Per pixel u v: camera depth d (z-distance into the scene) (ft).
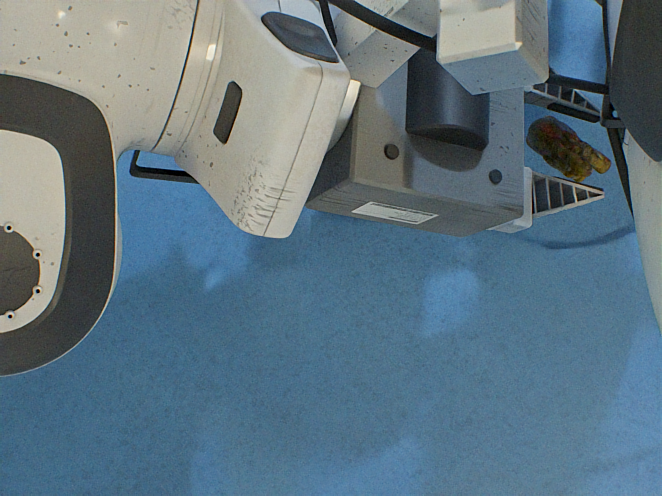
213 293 1.495
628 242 1.531
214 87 0.920
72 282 0.880
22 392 1.448
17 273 0.853
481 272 1.513
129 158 1.548
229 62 0.894
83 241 0.877
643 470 1.439
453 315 1.495
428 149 1.074
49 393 1.449
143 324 1.480
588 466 1.439
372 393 1.461
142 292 1.493
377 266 1.512
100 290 0.934
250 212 0.874
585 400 1.465
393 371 1.470
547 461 1.440
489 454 1.441
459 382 1.468
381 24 0.797
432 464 1.436
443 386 1.466
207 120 0.934
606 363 1.480
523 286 1.509
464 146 1.099
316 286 1.502
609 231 1.535
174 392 1.454
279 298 1.495
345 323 1.488
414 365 1.473
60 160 0.841
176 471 1.424
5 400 1.444
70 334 0.929
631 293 1.510
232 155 0.889
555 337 1.489
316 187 1.115
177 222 1.523
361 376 1.467
